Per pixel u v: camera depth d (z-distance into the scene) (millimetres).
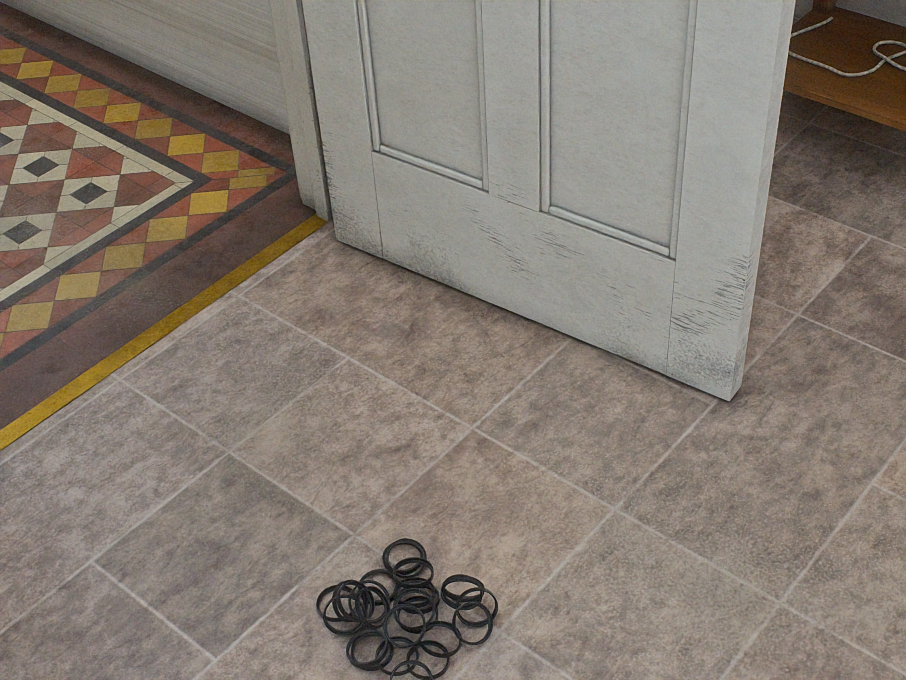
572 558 1684
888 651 1553
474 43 1774
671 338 1869
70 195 2377
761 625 1591
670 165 1695
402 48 1864
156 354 2031
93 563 1721
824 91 2231
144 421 1919
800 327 1999
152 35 2627
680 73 1599
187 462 1851
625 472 1792
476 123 1864
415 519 1748
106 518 1779
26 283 2185
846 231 2174
